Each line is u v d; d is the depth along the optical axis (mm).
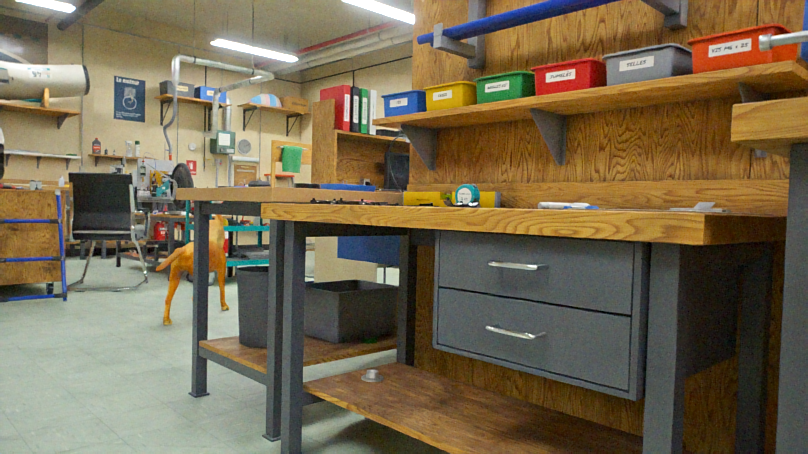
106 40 7888
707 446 1388
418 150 1974
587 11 1608
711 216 837
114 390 2309
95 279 5531
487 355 1146
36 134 7376
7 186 4248
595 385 970
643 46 1496
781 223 1084
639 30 1503
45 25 7374
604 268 957
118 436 1859
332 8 7580
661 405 911
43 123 7423
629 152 1524
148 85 8289
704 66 1219
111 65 7944
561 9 1516
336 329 2246
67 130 7613
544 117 1596
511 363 1092
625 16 1530
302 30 8566
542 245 1042
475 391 1706
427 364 2054
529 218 1026
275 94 9694
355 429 1971
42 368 2582
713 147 1376
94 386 2352
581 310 989
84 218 4822
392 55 8364
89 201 4820
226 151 8905
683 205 1399
